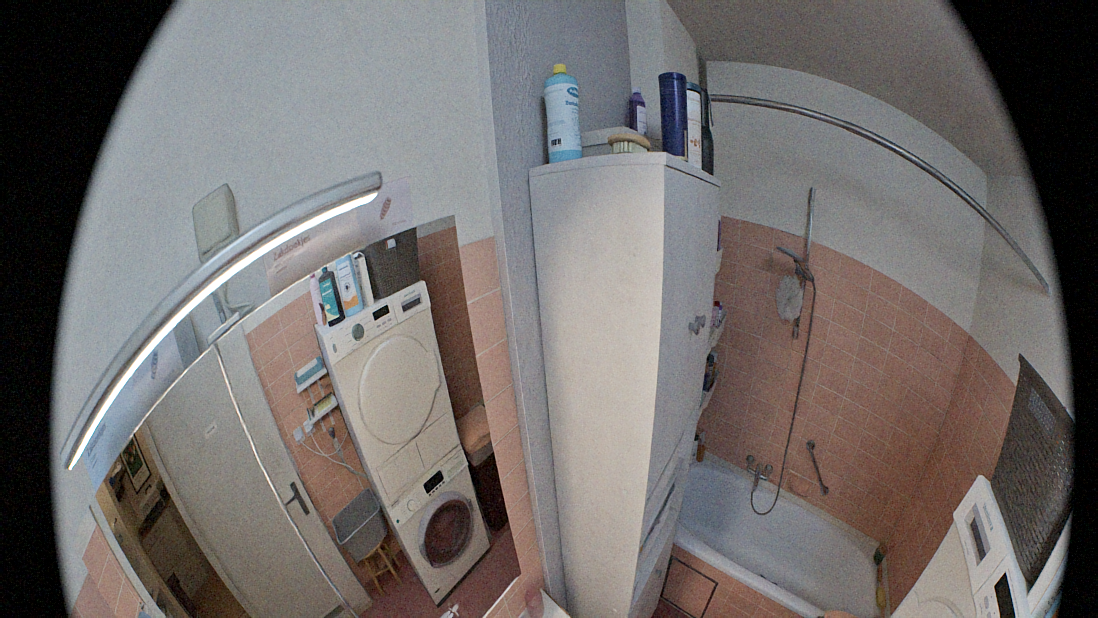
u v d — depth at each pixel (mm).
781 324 1332
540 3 415
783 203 1061
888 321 840
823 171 828
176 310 82
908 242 602
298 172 259
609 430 762
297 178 262
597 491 895
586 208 544
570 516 1054
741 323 1505
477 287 618
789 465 1587
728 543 1975
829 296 1069
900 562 907
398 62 305
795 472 1570
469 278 595
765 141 973
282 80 163
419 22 289
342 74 241
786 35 468
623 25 636
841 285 994
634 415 688
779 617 1281
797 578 1630
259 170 201
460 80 411
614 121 770
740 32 598
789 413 1480
